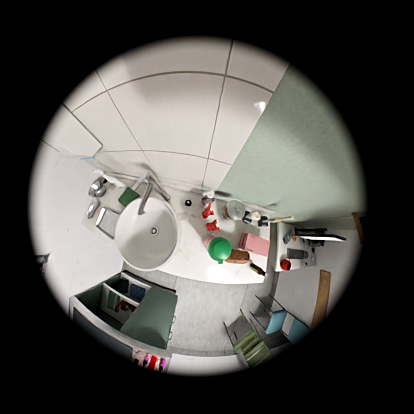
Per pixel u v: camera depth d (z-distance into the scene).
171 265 0.388
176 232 0.417
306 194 0.215
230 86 0.063
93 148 0.172
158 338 0.256
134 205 0.370
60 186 0.208
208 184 0.403
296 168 0.152
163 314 0.497
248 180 0.294
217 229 0.339
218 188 0.429
